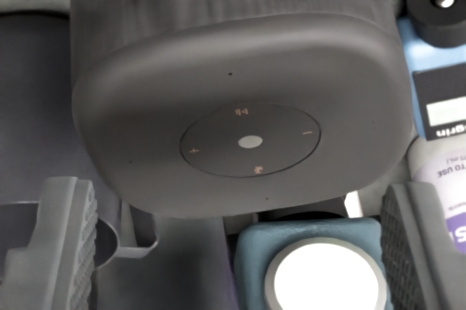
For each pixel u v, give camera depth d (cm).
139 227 51.4
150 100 32.1
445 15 49.2
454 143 61.0
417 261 23.3
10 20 49.0
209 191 37.1
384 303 43.6
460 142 60.9
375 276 44.2
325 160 36.0
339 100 33.1
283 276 43.9
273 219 46.8
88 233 25.1
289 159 35.8
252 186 37.1
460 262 23.2
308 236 45.7
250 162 35.7
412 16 49.7
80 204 24.9
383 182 67.4
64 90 47.5
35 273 22.4
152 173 35.7
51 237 23.6
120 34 31.5
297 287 43.7
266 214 47.4
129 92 31.7
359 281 44.0
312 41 30.5
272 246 45.3
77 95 32.3
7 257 22.9
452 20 48.9
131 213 52.1
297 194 37.8
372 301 43.5
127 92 31.7
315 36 30.5
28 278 22.3
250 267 44.9
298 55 30.9
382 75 32.1
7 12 50.2
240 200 37.8
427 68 52.2
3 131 45.8
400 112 34.0
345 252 44.7
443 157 60.8
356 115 33.9
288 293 43.5
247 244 45.5
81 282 23.9
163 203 37.5
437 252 23.4
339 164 36.3
